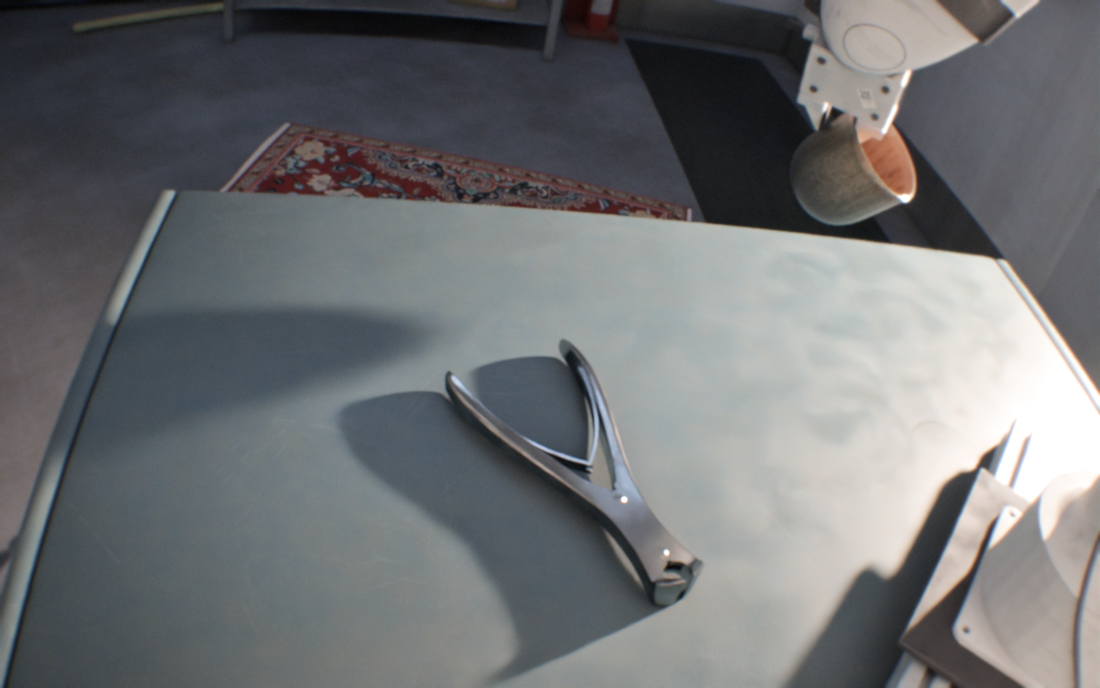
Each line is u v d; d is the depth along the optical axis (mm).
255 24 3372
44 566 384
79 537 404
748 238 757
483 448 515
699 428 561
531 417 542
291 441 490
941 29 379
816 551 497
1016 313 759
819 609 463
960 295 760
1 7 3344
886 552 504
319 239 644
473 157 2732
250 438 485
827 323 680
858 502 533
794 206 2875
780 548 494
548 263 672
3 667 334
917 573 494
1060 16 2080
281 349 546
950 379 655
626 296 657
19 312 1823
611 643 427
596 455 527
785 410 590
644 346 615
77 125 2535
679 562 453
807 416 589
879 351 665
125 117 2614
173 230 622
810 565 488
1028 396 659
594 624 434
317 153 2582
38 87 2720
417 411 528
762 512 514
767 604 461
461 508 477
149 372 507
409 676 392
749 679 422
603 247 703
